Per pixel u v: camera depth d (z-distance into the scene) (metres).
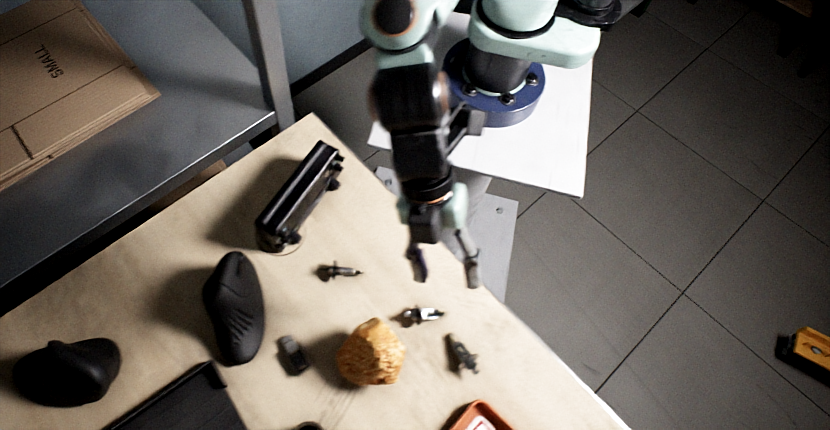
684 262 1.549
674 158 1.740
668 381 1.377
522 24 0.722
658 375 1.385
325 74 1.932
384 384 0.551
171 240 0.674
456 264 0.652
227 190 0.711
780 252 1.562
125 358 0.597
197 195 0.708
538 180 0.822
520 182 0.825
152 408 0.566
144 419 0.561
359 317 0.619
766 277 1.523
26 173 0.724
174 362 0.595
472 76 0.854
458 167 0.842
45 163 0.734
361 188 0.710
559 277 1.530
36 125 0.740
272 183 0.716
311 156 0.668
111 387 0.581
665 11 2.107
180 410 0.565
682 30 2.050
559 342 1.433
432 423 0.559
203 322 0.618
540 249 1.576
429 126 0.373
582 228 1.611
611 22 0.741
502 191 1.681
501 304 0.626
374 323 0.567
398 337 0.606
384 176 1.699
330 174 0.691
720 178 1.697
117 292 0.638
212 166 1.138
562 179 0.823
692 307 1.479
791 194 1.664
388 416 0.563
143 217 1.075
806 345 1.327
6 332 0.614
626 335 1.440
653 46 2.006
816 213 1.629
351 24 1.833
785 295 1.494
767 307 1.477
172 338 0.609
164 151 0.746
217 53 0.844
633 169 1.719
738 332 1.442
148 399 0.574
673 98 1.873
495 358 0.593
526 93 0.857
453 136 0.459
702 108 1.848
